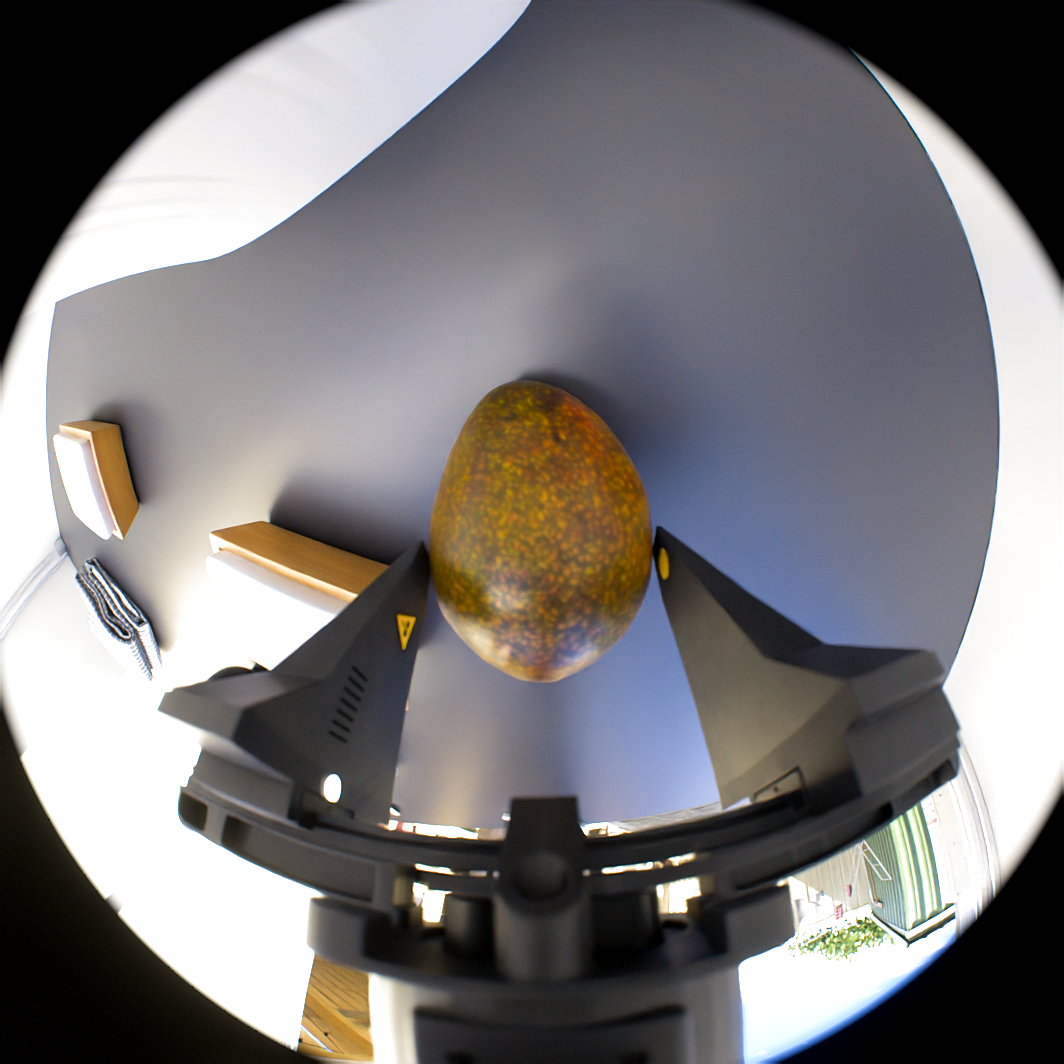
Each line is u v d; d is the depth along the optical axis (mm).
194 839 326
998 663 127
